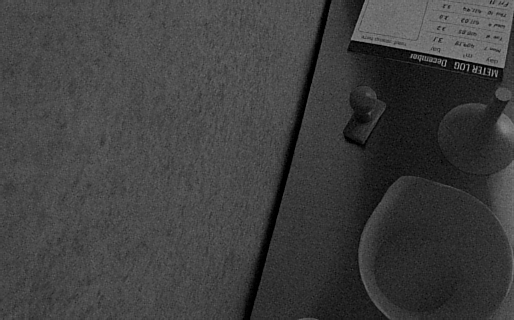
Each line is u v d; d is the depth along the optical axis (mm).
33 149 156
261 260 486
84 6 168
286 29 436
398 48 492
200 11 262
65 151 173
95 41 179
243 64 343
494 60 444
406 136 449
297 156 485
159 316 274
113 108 199
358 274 410
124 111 208
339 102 494
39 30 148
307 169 474
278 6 401
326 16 609
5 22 134
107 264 213
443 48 471
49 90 159
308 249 438
